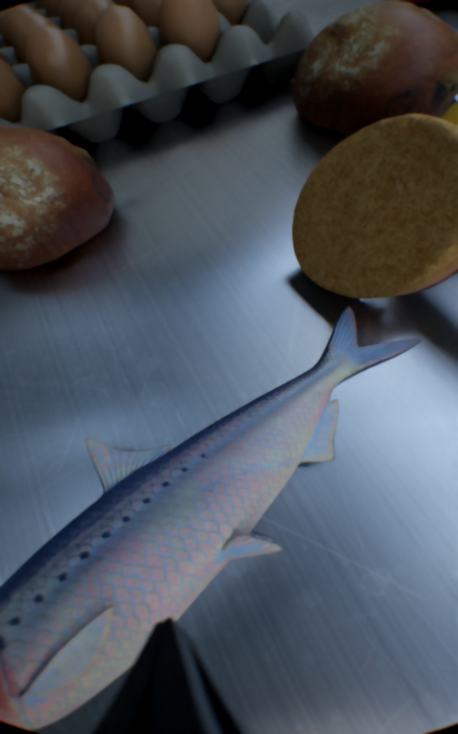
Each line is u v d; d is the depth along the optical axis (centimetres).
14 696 8.9
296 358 16.5
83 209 19.2
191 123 26.2
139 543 10.8
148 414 16.0
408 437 14.4
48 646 9.4
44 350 18.1
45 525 14.2
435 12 204.9
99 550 10.9
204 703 5.6
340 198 14.7
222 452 12.8
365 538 12.9
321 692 11.1
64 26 28.4
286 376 16.2
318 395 14.4
